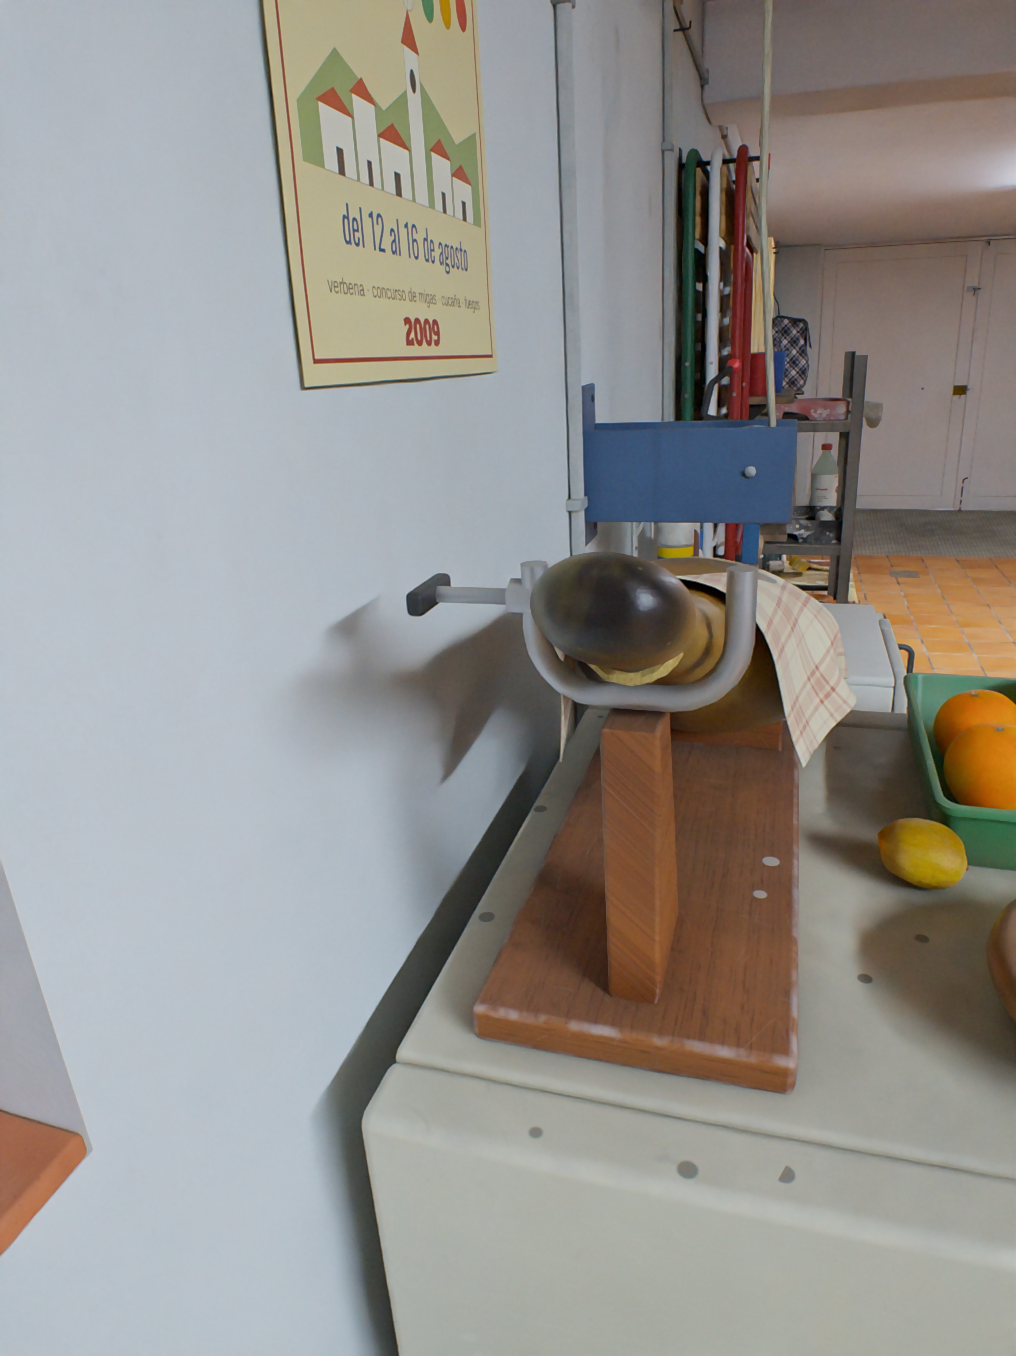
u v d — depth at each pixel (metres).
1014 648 5.017
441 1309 0.467
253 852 0.404
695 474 0.923
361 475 0.485
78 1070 0.304
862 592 6.237
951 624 5.476
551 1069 0.454
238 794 0.390
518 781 0.825
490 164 0.652
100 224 0.291
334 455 0.455
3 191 0.253
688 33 1.606
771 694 0.532
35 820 0.281
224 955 0.386
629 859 0.424
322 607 0.452
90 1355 0.314
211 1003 0.378
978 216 5.806
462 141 0.584
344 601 0.475
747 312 1.968
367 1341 0.559
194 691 0.356
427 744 0.602
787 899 0.541
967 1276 0.353
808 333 6.956
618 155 1.102
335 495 0.458
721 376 0.977
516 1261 0.433
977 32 1.753
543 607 0.298
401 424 0.531
